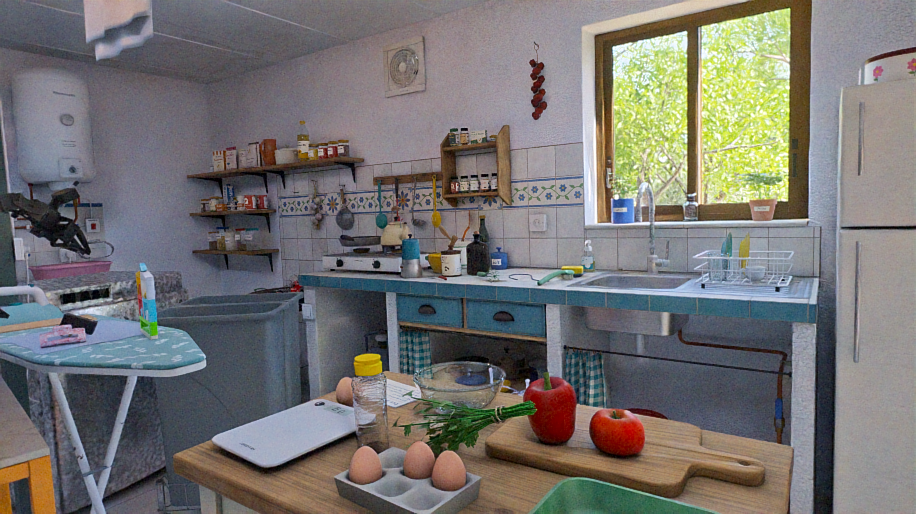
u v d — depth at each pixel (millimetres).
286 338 2362
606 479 710
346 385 1025
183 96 4232
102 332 1689
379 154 3390
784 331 2214
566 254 2718
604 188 2763
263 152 3794
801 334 1666
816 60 2073
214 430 2090
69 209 3598
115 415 2410
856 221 1542
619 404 2642
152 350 1429
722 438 841
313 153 3519
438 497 661
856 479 1596
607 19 2510
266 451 814
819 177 2100
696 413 2439
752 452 790
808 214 2274
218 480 785
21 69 3180
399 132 3283
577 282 2222
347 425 902
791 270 2170
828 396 2148
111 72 3806
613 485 644
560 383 810
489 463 787
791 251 2045
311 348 3006
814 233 2116
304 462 813
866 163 1517
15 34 3086
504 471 762
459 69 2999
